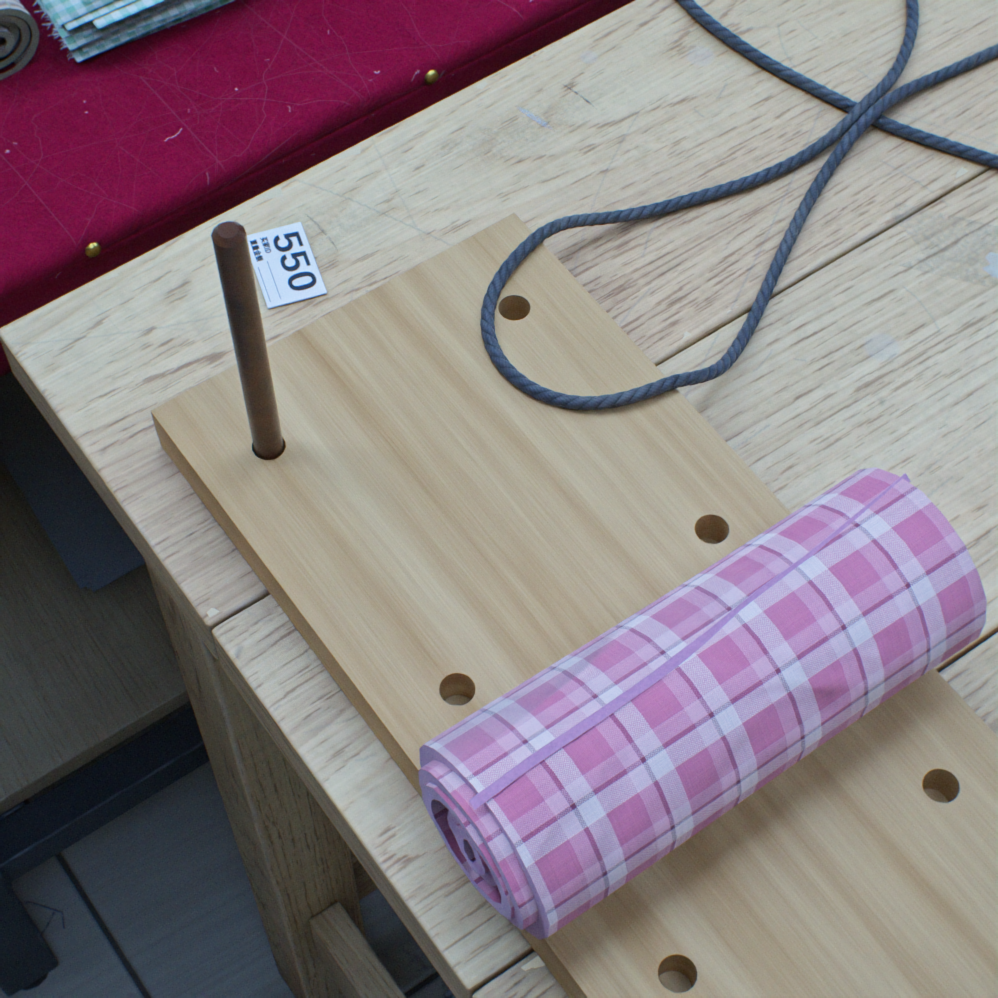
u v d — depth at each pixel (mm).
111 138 731
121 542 1247
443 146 734
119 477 656
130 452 662
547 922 517
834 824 569
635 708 521
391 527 621
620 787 514
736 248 709
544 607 606
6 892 1183
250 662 620
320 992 1264
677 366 681
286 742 613
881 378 679
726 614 537
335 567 613
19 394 1306
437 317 665
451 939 573
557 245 709
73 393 674
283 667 619
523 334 661
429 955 591
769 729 530
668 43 762
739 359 683
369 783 599
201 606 631
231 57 753
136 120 736
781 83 751
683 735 520
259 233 710
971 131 739
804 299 697
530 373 653
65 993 1330
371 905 1364
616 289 699
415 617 604
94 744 1189
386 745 600
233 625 627
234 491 628
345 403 646
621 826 515
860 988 543
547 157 731
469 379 651
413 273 675
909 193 723
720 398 674
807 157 726
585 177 726
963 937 551
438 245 709
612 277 702
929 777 584
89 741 1190
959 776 577
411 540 619
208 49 755
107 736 1192
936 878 560
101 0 734
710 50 760
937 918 554
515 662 596
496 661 596
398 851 587
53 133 733
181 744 1209
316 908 1137
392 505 625
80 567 1237
